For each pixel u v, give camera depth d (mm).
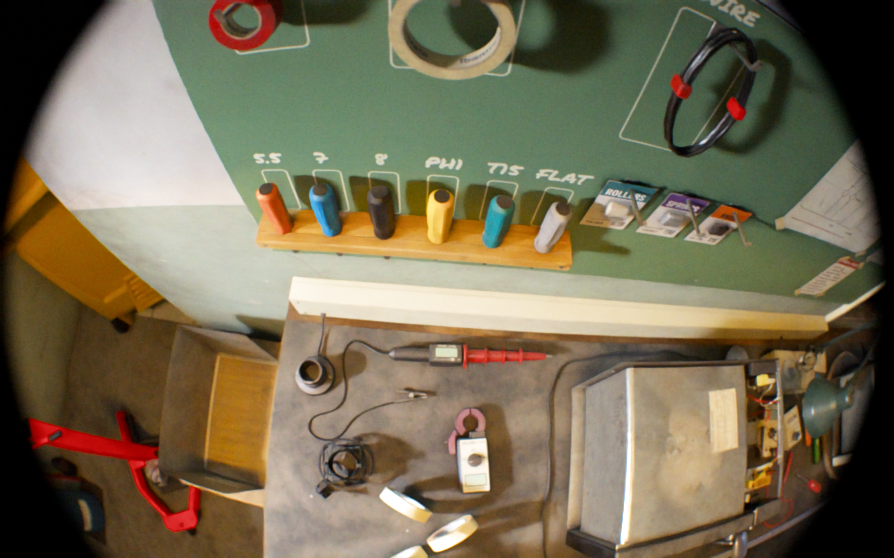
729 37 220
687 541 529
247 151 479
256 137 455
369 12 299
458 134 451
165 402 943
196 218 667
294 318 968
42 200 820
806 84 254
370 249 593
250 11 282
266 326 1289
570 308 895
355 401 895
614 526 597
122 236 734
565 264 598
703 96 335
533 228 617
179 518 1352
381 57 350
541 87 373
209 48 315
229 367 1291
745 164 412
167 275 937
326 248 596
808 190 415
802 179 399
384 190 508
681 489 587
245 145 468
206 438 1179
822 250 554
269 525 756
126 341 1763
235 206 631
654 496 585
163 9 249
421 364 939
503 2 245
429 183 541
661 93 348
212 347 1253
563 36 310
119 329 1664
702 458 611
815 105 273
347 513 789
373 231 600
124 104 378
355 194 571
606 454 707
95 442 1007
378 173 525
